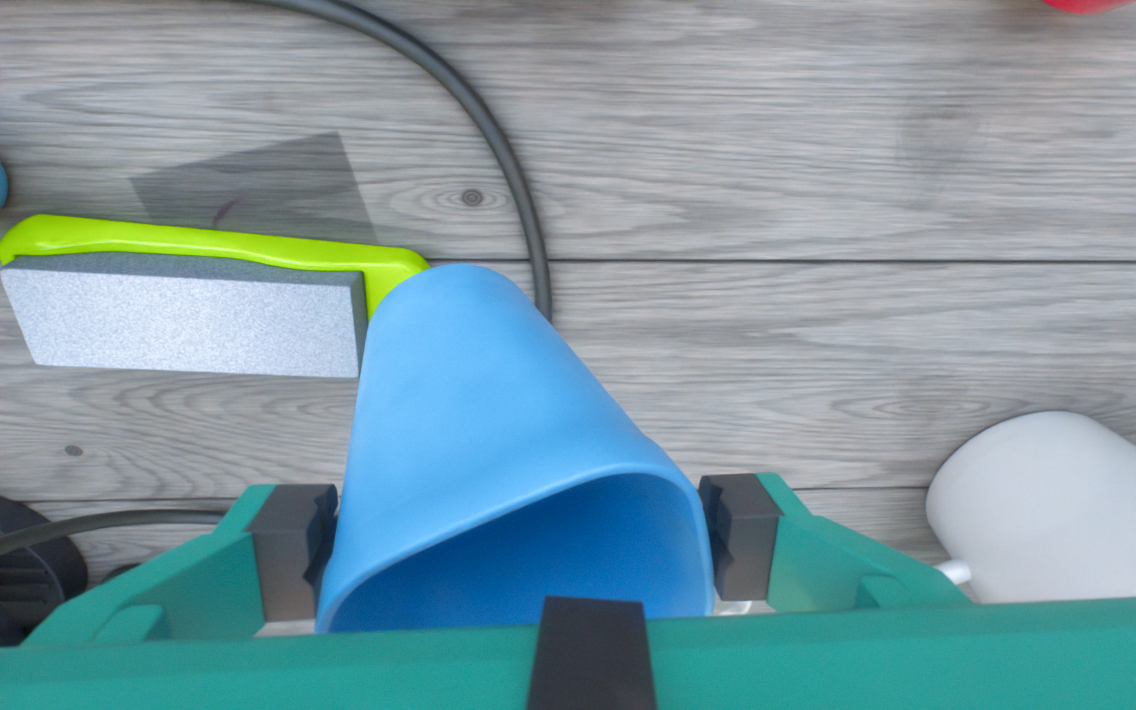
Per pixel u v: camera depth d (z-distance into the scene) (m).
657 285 0.329
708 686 0.059
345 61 0.269
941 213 0.316
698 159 0.297
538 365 0.115
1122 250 0.331
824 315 0.342
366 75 0.272
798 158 0.299
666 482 0.106
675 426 0.376
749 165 0.299
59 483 0.376
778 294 0.334
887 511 0.420
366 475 0.101
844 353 0.355
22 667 0.059
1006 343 0.357
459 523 0.083
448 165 0.293
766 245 0.320
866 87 0.284
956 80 0.284
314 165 0.290
